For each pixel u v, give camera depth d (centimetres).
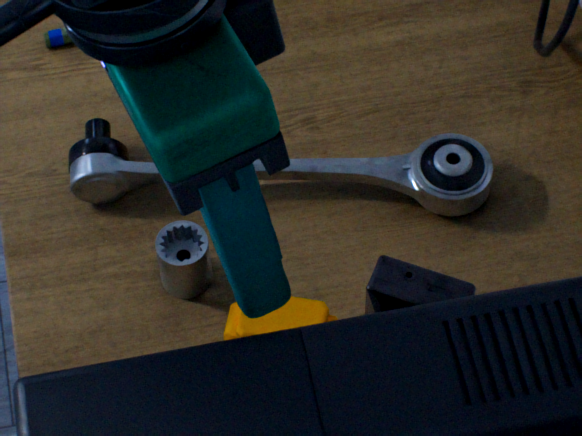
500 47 106.1
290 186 100.5
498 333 66.0
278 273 69.5
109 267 97.6
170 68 57.5
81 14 55.3
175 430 64.0
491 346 65.7
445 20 107.5
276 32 61.5
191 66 57.4
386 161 98.9
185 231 94.6
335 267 97.2
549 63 105.3
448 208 97.2
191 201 59.0
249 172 62.4
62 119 103.7
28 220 99.5
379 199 99.8
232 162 58.3
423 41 106.6
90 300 96.3
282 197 100.1
